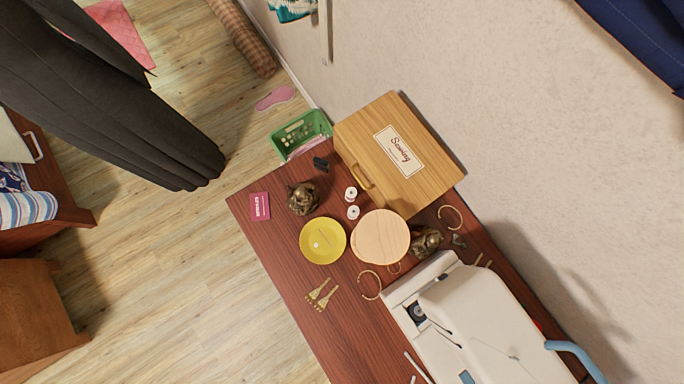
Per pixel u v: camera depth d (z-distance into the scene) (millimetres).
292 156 1359
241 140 1464
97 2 1630
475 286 361
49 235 1187
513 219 545
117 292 1264
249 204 632
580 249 440
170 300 1266
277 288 592
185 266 1303
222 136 1465
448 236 634
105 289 1265
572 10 279
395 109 582
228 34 1616
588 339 549
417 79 564
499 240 631
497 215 584
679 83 194
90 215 1323
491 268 621
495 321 347
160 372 1197
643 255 355
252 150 1454
